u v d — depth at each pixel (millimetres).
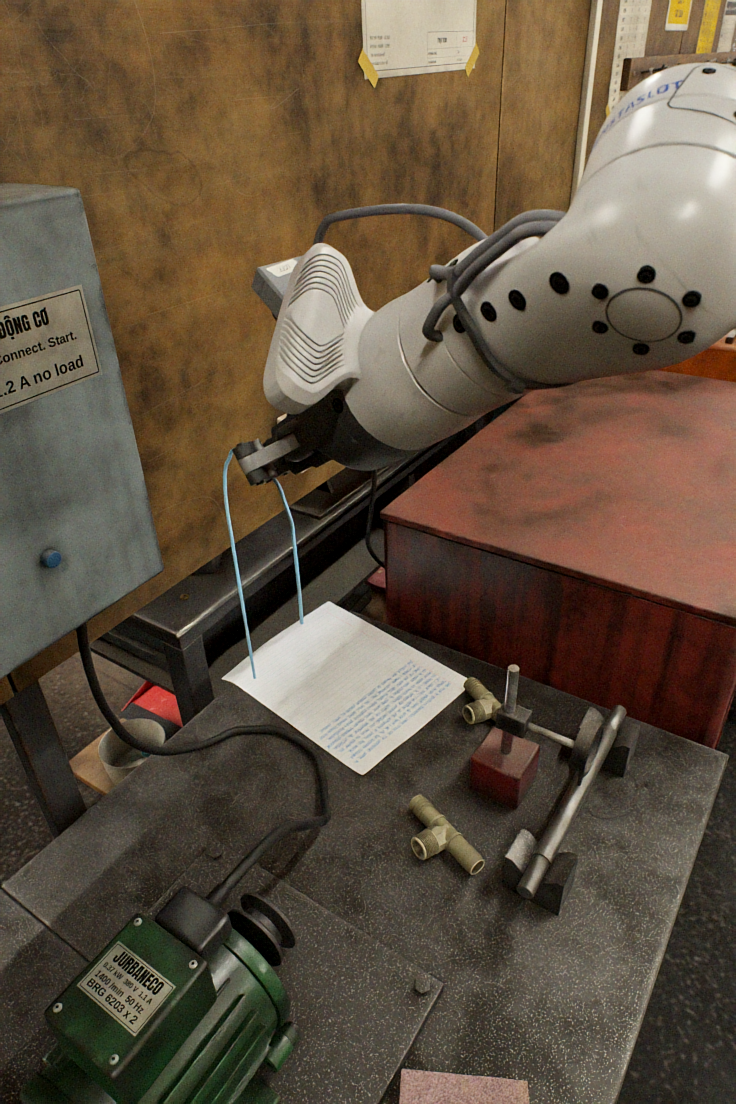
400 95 981
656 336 247
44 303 531
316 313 357
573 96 1436
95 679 724
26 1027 662
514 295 273
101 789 1587
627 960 689
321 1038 633
